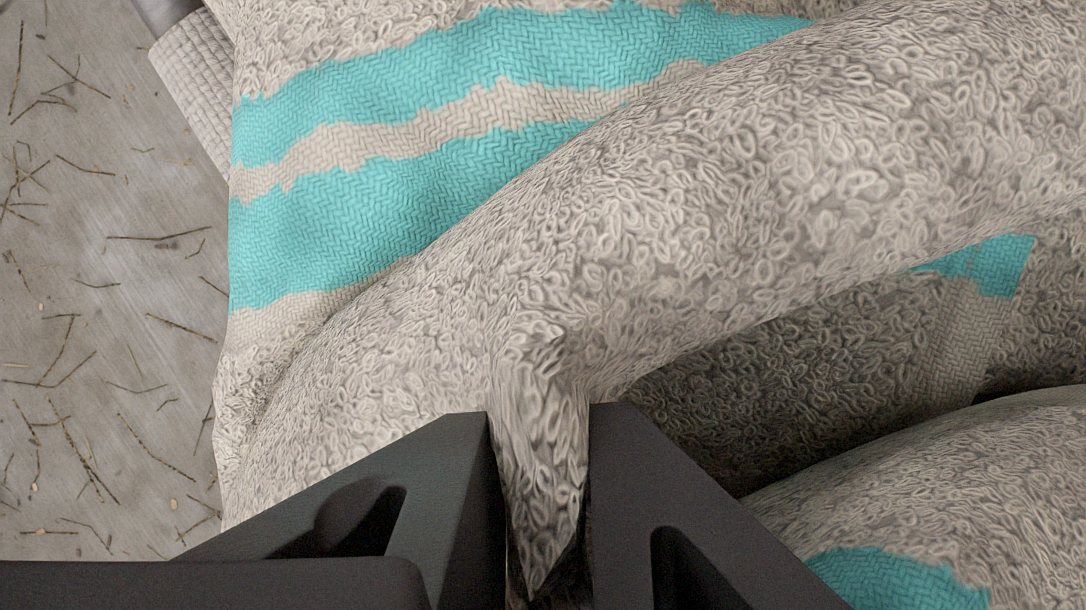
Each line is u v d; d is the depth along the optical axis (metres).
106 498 1.211
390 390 0.139
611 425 0.121
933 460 0.144
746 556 0.107
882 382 0.181
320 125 0.174
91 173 1.188
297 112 0.176
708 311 0.128
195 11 0.307
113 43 1.174
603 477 0.116
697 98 0.132
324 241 0.180
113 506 1.210
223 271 1.168
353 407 0.144
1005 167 0.128
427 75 0.169
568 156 0.136
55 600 0.078
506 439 0.118
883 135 0.125
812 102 0.127
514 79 0.166
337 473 0.111
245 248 0.185
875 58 0.129
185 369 1.183
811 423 0.188
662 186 0.124
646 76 0.166
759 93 0.129
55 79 1.189
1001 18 0.130
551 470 0.116
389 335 0.142
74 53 1.183
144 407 1.194
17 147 1.202
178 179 1.170
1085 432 0.146
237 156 0.186
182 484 1.193
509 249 0.129
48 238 1.202
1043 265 0.177
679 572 0.115
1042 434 0.146
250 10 0.185
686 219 0.124
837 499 0.144
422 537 0.096
